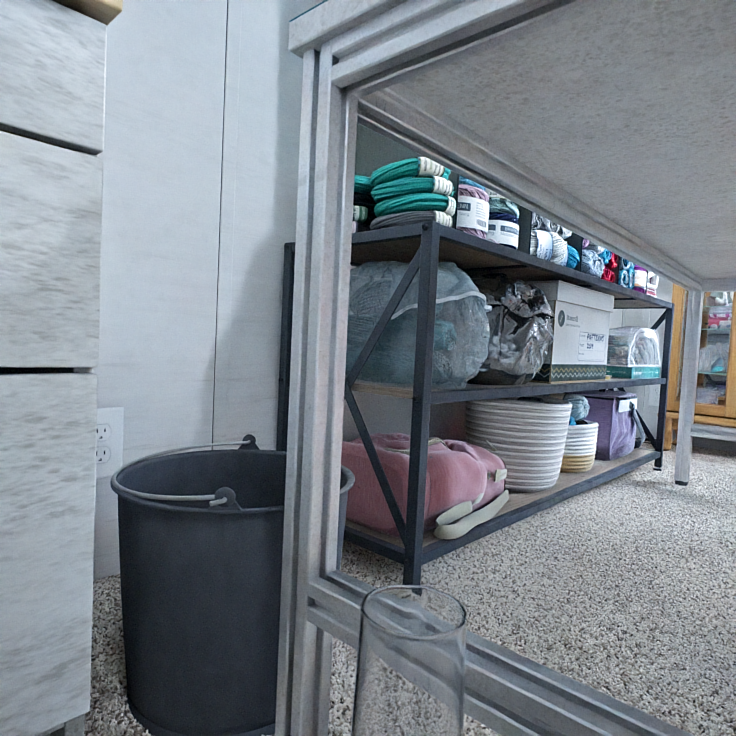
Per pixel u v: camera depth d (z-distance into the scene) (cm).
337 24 44.2
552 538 122.6
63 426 46.2
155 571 54.5
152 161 93.7
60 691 47.5
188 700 55.1
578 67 48.8
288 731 51.1
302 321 48.9
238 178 106.6
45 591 46.1
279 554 55.3
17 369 61.3
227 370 107.2
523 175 75.3
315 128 48.4
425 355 86.9
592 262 146.4
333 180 47.3
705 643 80.4
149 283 94.8
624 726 32.3
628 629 84.0
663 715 64.5
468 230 102.9
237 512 52.4
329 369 49.7
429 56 41.9
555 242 127.7
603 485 174.5
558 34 43.9
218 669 54.6
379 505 99.6
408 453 101.2
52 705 47.1
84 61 45.4
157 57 93.1
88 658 49.1
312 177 48.6
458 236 91.9
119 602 83.6
